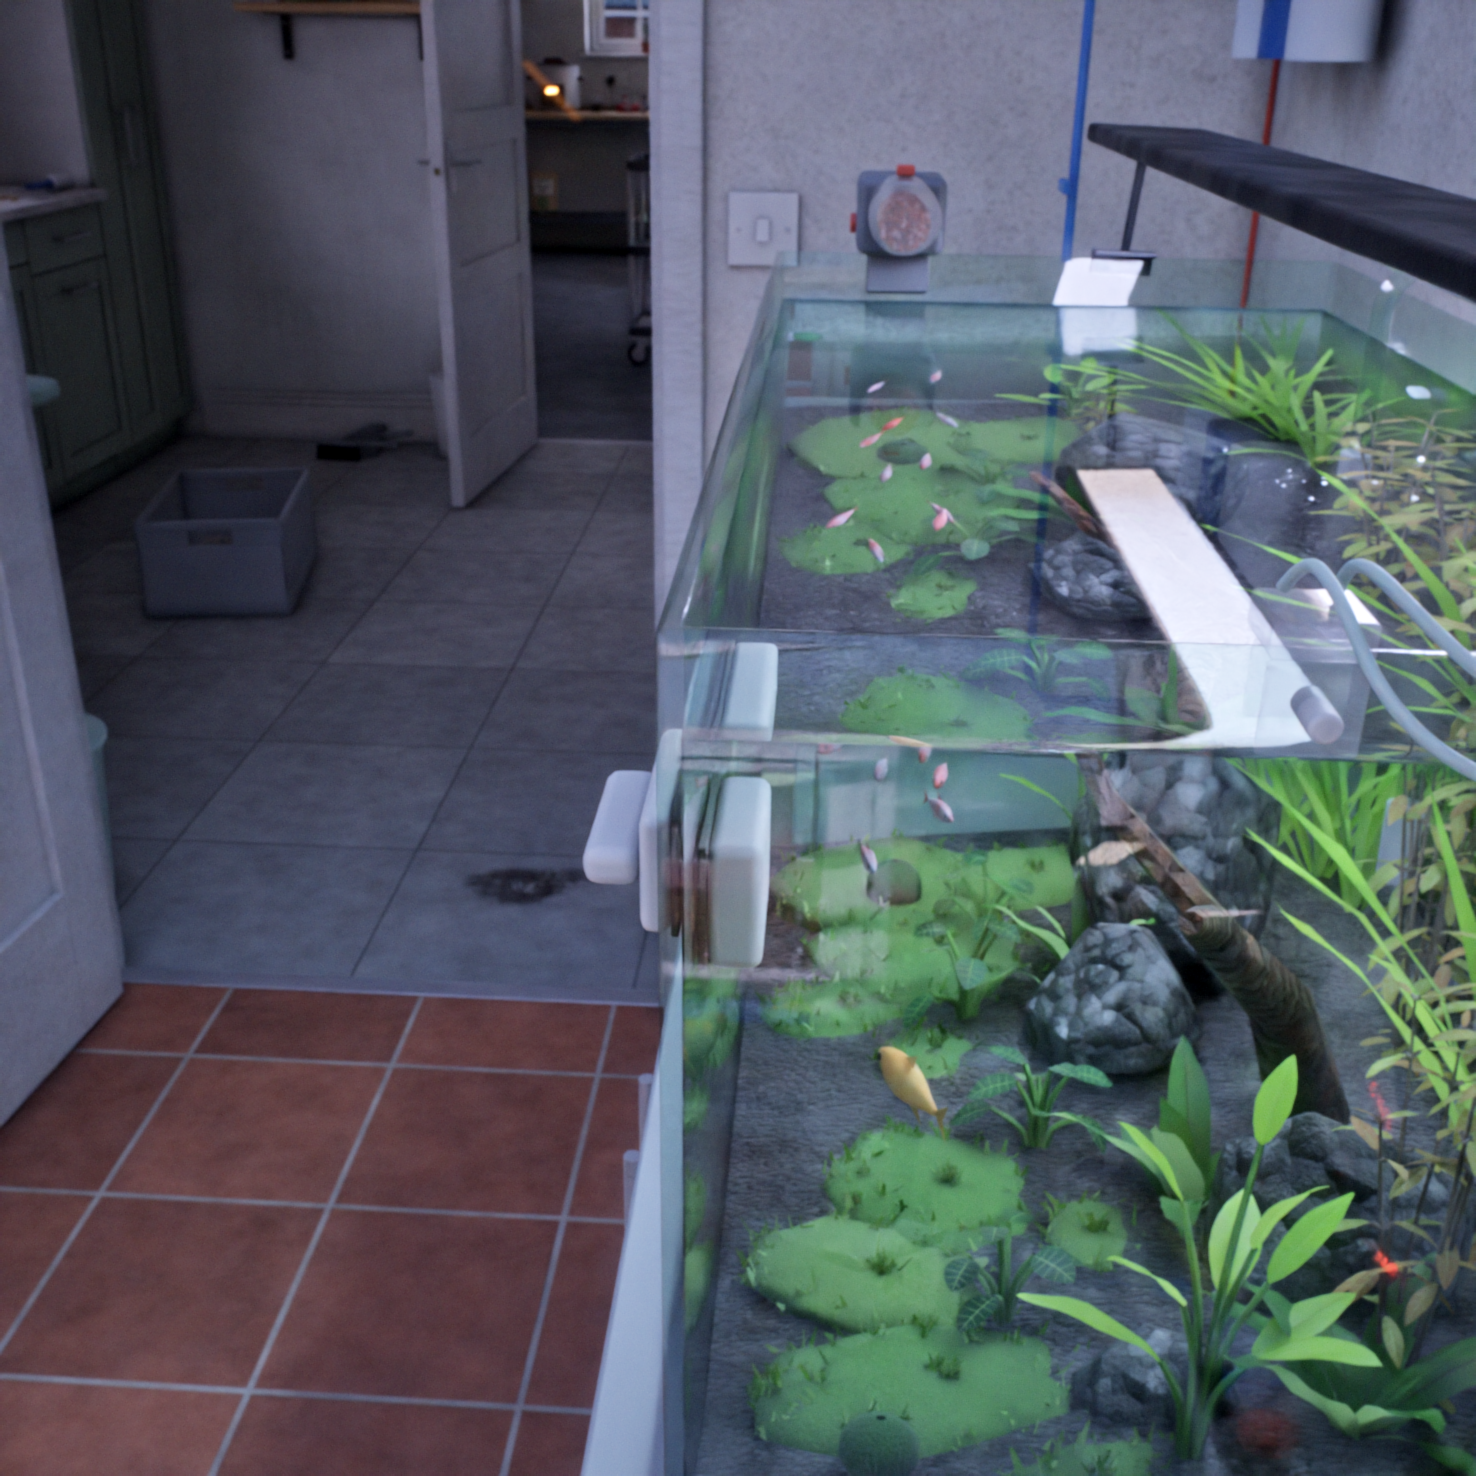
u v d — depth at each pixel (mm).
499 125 5005
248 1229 1960
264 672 3662
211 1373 1750
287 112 5318
